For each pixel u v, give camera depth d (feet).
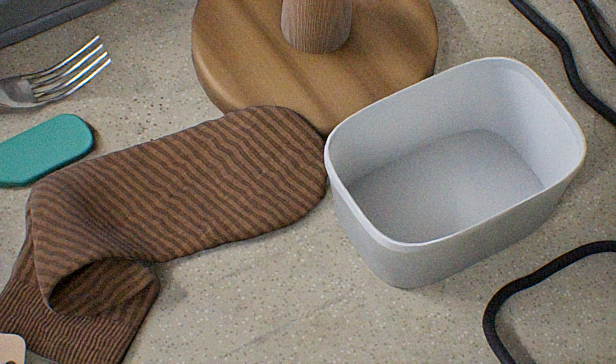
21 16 3.113
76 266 2.785
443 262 2.848
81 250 2.810
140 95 3.127
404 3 3.206
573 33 3.263
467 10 3.284
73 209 2.887
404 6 3.202
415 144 3.064
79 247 2.815
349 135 2.913
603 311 2.908
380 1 3.204
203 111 3.113
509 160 3.075
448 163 3.064
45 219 2.862
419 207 3.006
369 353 2.839
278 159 3.012
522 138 3.056
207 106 3.120
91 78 3.098
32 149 3.022
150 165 3.010
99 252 2.815
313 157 3.016
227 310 2.874
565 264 2.941
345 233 2.975
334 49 3.126
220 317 2.865
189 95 3.133
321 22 3.046
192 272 2.914
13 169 2.995
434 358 2.840
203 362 2.814
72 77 3.120
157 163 3.012
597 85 3.193
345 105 3.061
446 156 3.073
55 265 2.792
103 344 2.803
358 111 2.889
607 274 2.952
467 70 2.979
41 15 3.144
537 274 2.919
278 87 3.075
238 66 3.099
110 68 3.160
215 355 2.823
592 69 3.214
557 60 3.223
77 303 2.831
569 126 2.918
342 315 2.879
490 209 3.011
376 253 2.832
